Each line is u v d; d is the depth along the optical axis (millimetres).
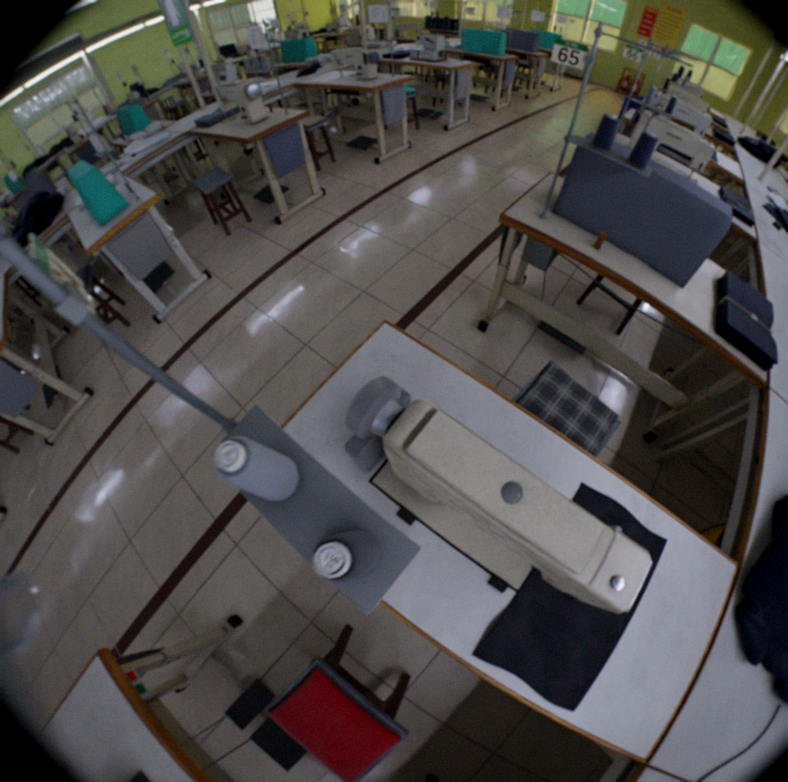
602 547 363
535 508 380
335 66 2092
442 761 859
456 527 626
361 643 1101
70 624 1002
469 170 2570
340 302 1856
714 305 898
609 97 4484
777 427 685
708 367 1636
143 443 1480
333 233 2160
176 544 1255
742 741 323
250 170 2771
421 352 808
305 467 350
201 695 948
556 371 1082
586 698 452
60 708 364
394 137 2955
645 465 1391
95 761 317
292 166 1950
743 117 3501
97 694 409
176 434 1504
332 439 712
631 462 1402
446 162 2644
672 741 371
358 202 2337
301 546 312
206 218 2397
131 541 1244
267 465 270
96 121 3153
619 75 4619
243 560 1241
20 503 1271
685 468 1370
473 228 2156
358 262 2007
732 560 541
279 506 331
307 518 326
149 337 1808
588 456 683
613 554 354
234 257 2103
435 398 752
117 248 1307
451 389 762
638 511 619
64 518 1262
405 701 989
